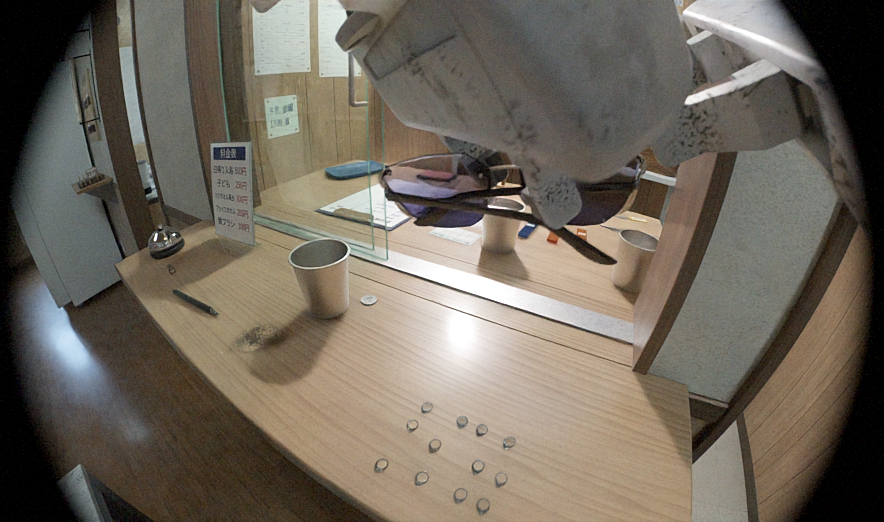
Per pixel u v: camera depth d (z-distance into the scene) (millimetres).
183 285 460
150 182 1515
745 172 204
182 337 358
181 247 568
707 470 976
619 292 481
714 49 94
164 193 839
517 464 252
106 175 1378
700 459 1028
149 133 740
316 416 287
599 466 244
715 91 66
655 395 307
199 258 539
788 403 812
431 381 334
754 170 199
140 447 972
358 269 519
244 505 893
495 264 544
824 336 706
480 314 431
